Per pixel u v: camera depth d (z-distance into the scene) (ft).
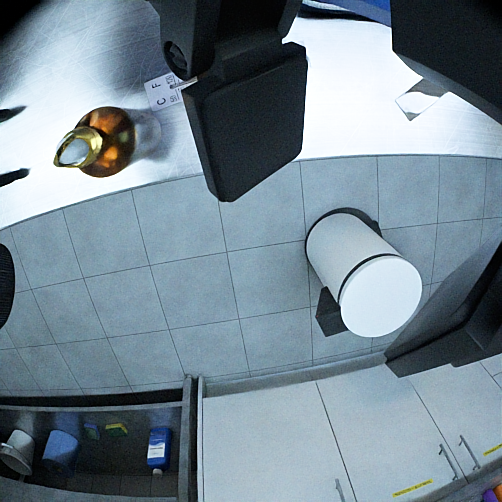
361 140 0.841
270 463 3.396
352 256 2.995
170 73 0.692
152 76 0.691
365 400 4.056
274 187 3.740
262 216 3.884
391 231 4.179
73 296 4.013
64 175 0.770
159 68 0.683
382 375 4.406
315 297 4.493
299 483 3.104
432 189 3.961
